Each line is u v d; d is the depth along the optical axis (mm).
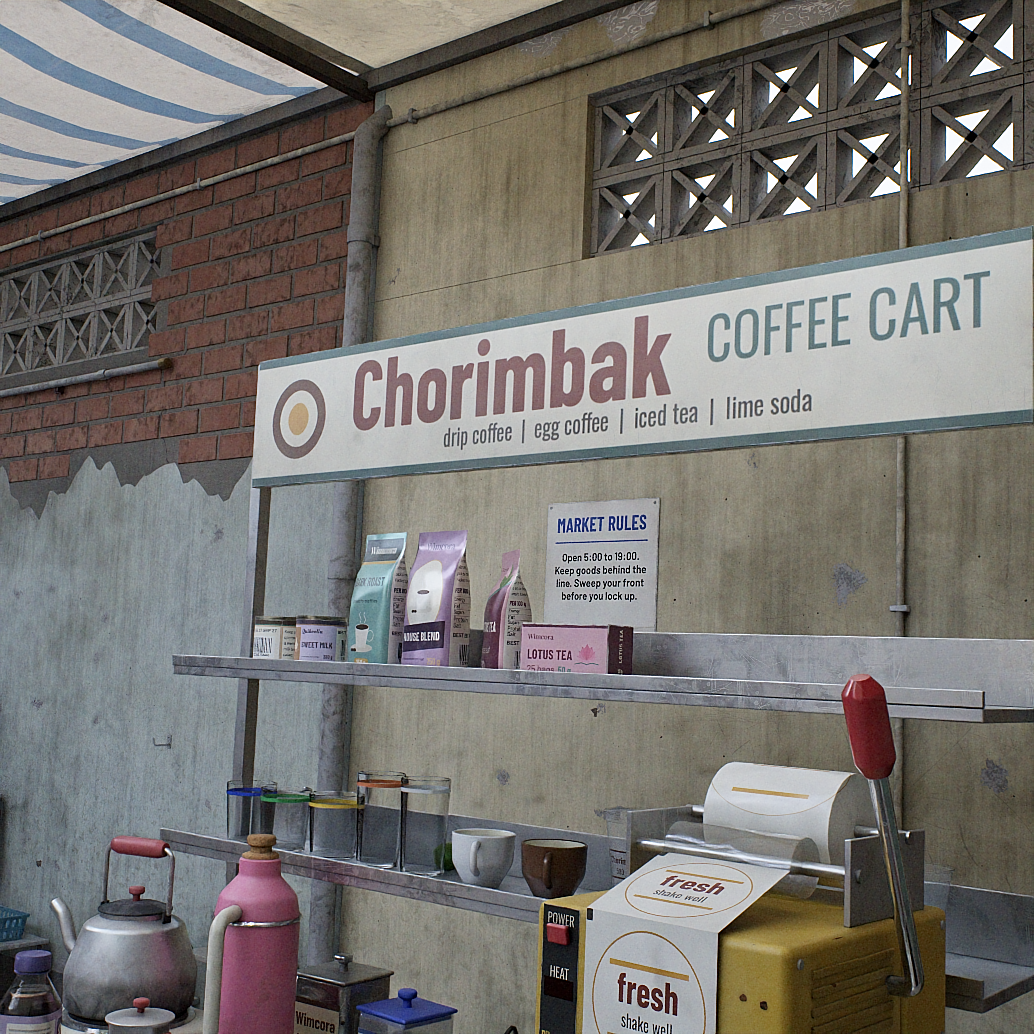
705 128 2956
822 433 1503
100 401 4273
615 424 1692
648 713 2802
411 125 3480
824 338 1515
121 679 4032
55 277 4611
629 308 1698
